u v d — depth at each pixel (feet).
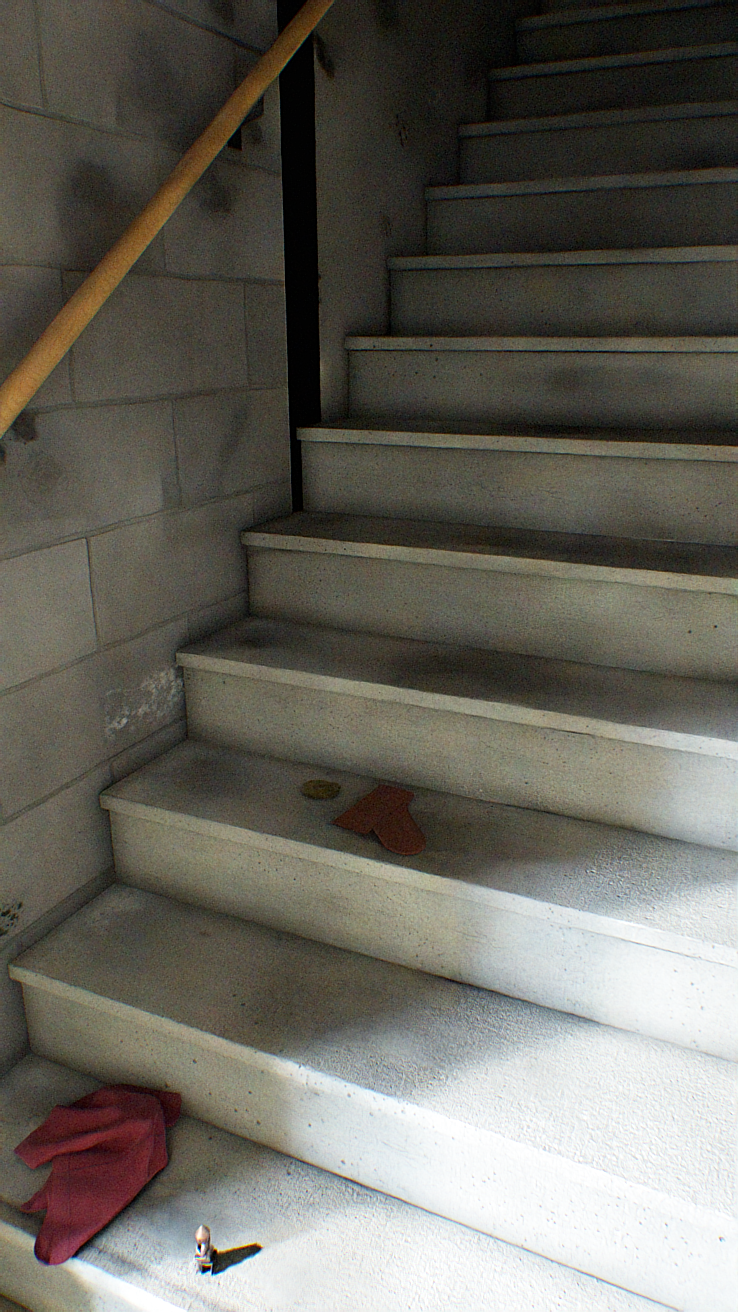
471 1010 4.575
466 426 6.787
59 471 4.805
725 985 4.175
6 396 4.139
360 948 5.001
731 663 5.315
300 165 6.451
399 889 4.780
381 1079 4.156
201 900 5.398
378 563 6.072
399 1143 4.199
